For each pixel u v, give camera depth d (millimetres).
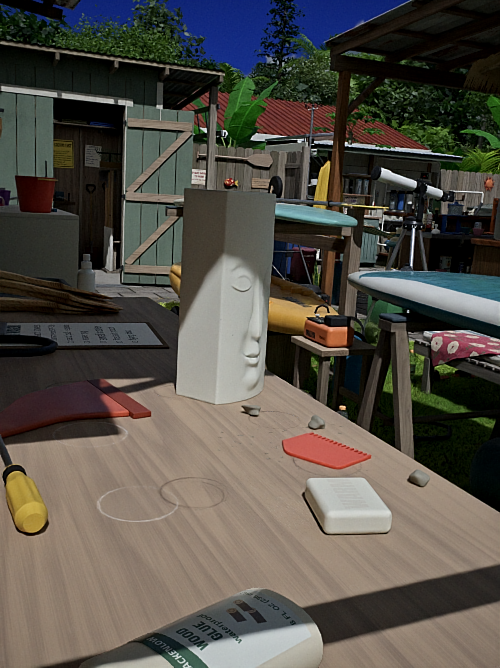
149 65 7343
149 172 7689
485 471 2576
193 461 713
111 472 674
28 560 510
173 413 861
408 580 515
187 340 917
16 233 2839
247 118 12977
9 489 579
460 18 5818
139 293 7432
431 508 639
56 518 575
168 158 7699
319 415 890
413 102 46053
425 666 421
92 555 522
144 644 359
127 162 7658
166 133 7642
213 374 901
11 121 7138
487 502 2602
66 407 835
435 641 446
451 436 3451
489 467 2572
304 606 474
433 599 492
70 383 963
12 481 590
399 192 12359
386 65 6829
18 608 453
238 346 906
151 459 712
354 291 4279
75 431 778
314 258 8842
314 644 386
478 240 5047
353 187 12071
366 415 2896
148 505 609
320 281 7245
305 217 3697
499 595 503
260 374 962
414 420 2845
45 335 1231
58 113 8963
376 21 5969
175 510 602
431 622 465
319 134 9948
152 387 968
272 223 930
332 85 40266
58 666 401
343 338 3209
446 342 4008
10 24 45452
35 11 3983
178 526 574
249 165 10220
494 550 568
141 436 775
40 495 573
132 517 585
